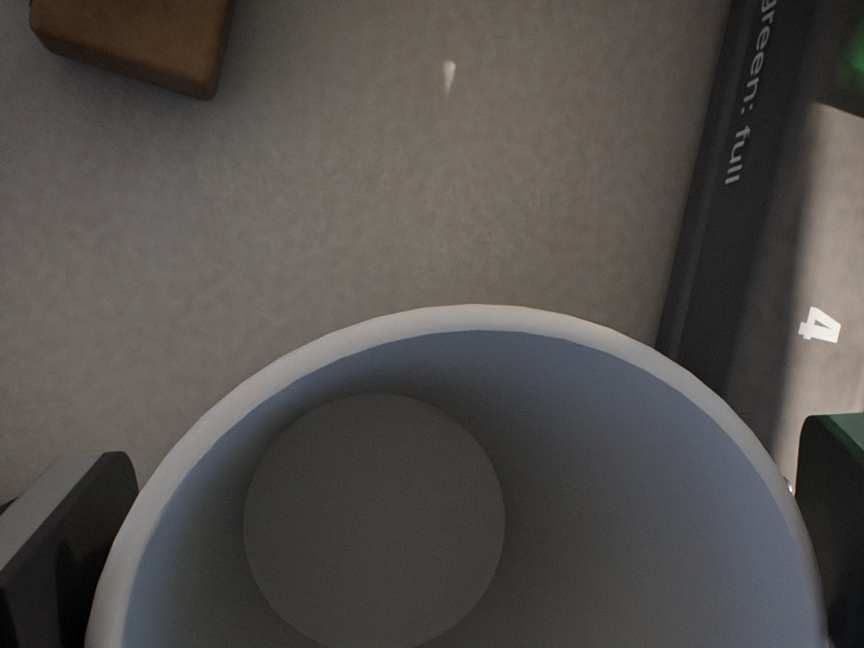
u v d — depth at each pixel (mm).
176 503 108
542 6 204
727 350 181
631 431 132
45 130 190
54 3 170
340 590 211
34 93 189
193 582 149
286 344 206
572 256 214
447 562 214
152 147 194
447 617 216
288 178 200
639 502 149
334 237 204
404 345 108
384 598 213
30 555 95
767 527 117
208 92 184
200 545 151
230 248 200
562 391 135
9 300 194
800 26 174
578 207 212
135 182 195
